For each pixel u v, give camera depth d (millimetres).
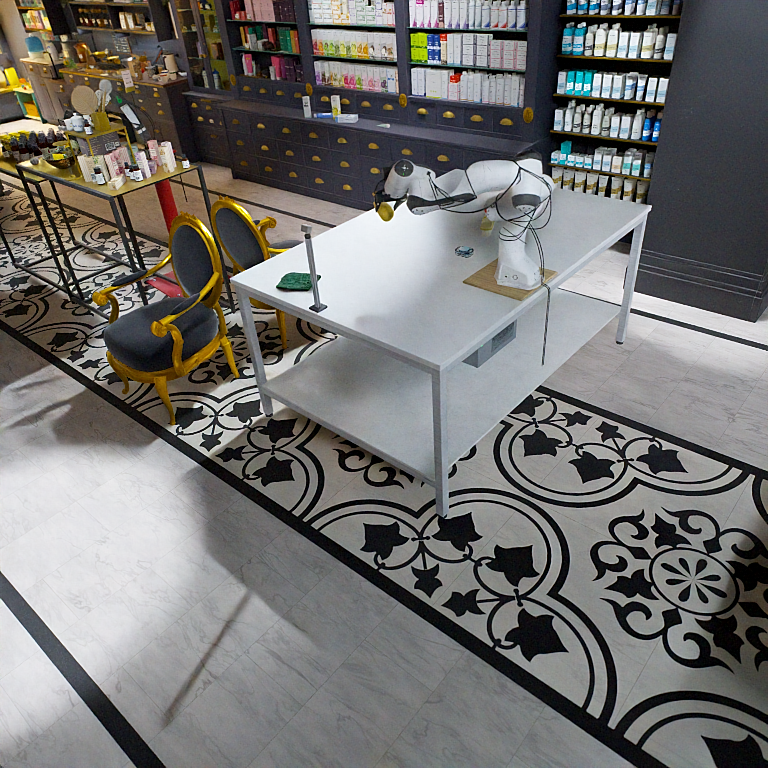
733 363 3739
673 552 2712
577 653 2384
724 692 2234
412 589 2660
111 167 3896
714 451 3174
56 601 2754
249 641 2526
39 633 2633
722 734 2127
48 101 9564
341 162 5970
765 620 2437
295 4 5706
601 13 4215
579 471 3132
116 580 2817
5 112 10176
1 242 6152
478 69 5195
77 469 3429
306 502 3104
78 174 4077
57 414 3844
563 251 3123
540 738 2155
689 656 2345
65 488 3317
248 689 2369
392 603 2614
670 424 3357
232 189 6908
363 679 2365
